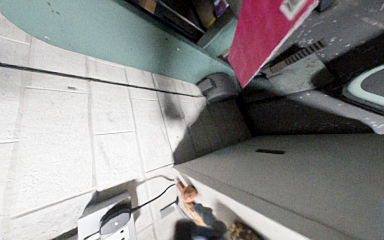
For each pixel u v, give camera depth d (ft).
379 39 1.573
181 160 1.300
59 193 0.684
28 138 0.696
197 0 3.462
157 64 1.140
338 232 0.311
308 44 2.123
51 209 0.644
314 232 0.318
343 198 0.442
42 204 0.633
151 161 1.090
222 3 2.582
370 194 0.447
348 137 1.463
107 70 1.190
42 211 0.624
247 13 0.452
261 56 0.465
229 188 0.587
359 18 1.679
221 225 0.412
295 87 2.200
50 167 0.703
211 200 0.619
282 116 2.561
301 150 1.132
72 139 0.814
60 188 0.693
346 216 0.365
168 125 1.388
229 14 0.884
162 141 1.250
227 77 1.438
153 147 1.159
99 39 0.781
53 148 0.742
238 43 0.605
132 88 1.287
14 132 0.675
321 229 0.325
